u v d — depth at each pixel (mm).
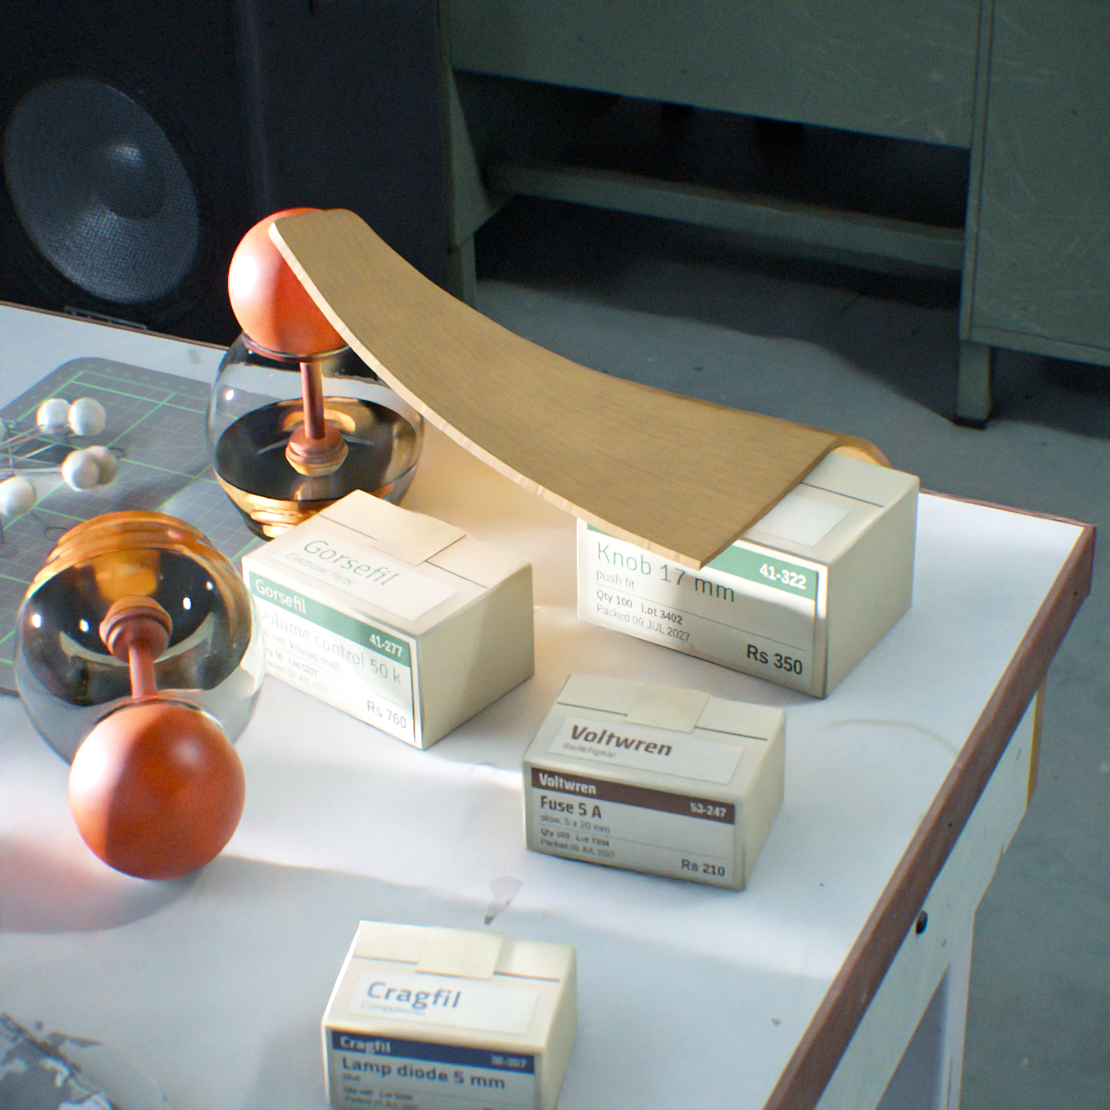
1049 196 2587
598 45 2711
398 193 2681
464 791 989
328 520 1053
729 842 927
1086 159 2553
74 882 949
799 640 1024
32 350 1286
